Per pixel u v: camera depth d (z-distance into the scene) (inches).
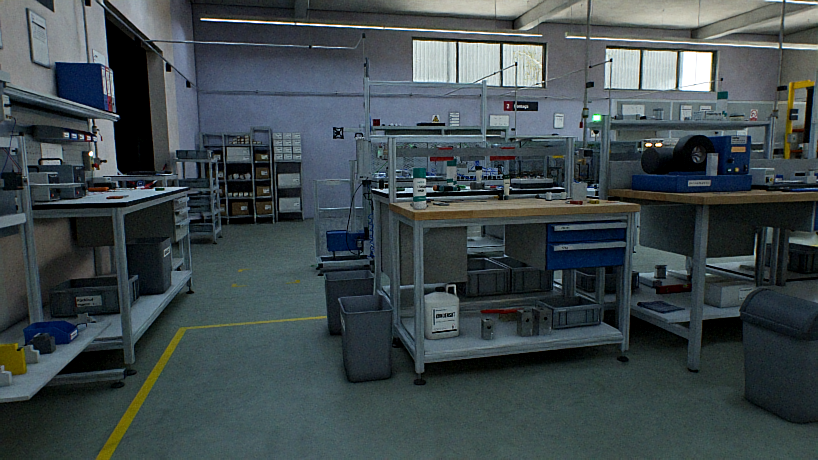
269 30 377.64
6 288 111.23
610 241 104.46
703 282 100.00
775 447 75.27
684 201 99.71
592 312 112.11
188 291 170.62
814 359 79.94
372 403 90.68
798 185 113.89
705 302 119.05
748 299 89.56
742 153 108.48
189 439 79.52
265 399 92.75
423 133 278.40
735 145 107.83
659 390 94.35
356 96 397.81
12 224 83.18
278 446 77.23
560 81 435.64
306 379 101.14
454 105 416.72
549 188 129.73
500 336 106.06
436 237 121.89
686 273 158.90
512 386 96.81
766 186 112.63
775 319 83.87
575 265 103.25
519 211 97.43
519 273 130.71
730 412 85.83
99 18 176.00
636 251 238.11
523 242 111.35
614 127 131.74
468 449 75.77
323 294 166.88
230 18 324.23
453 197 119.62
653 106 343.34
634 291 137.93
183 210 156.51
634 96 437.01
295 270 205.19
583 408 87.86
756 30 462.55
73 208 98.10
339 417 85.82
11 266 113.61
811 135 135.03
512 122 430.01
